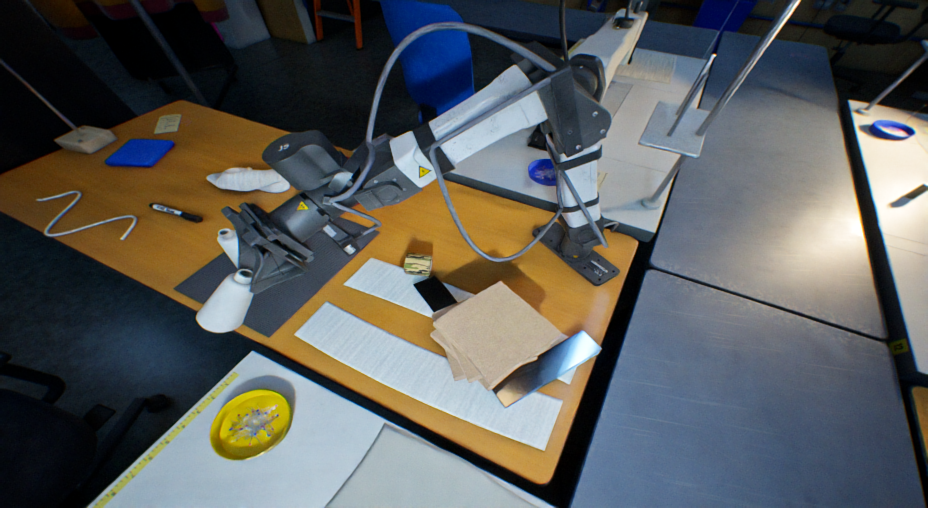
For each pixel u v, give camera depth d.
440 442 1.154
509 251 0.753
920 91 2.905
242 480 0.462
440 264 0.726
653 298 0.682
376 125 2.404
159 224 0.784
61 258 1.614
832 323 0.655
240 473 0.467
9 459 0.716
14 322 1.403
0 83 0.871
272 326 0.624
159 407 1.180
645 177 0.897
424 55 1.216
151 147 0.942
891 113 1.139
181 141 0.994
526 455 0.504
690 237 0.790
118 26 1.533
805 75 1.363
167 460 0.475
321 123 2.407
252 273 0.473
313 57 3.112
